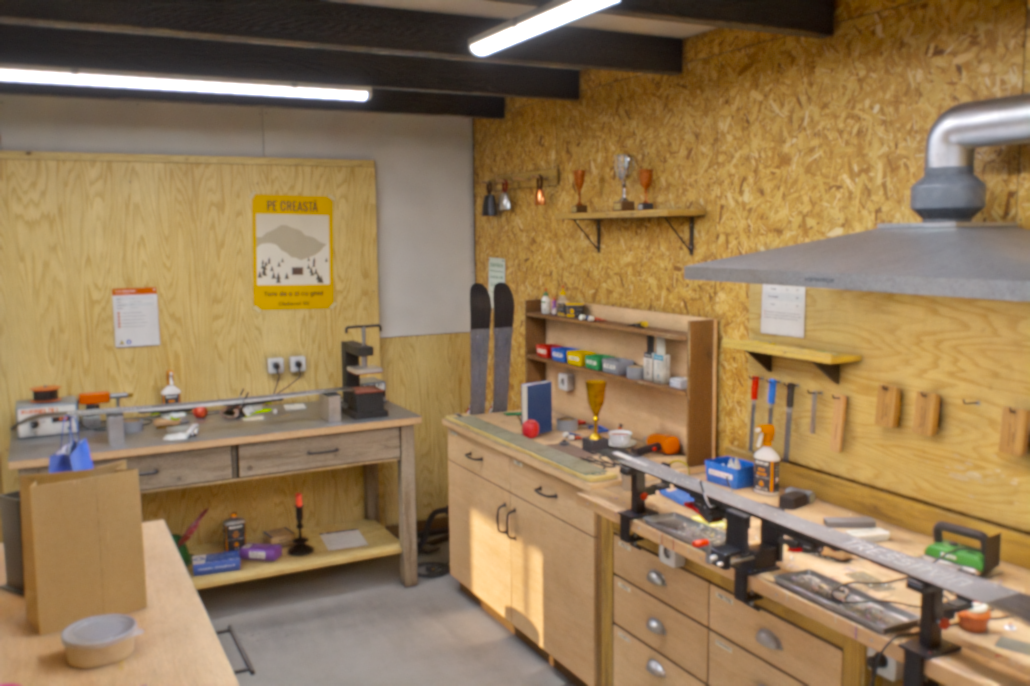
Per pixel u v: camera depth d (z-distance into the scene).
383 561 5.170
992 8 2.538
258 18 2.965
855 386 3.027
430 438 5.615
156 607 2.267
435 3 3.114
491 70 4.224
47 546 2.108
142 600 2.254
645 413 4.070
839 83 3.030
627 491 3.307
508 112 5.118
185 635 2.106
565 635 3.688
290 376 5.100
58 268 4.519
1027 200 2.485
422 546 5.224
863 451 3.014
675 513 2.987
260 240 4.950
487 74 4.217
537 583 3.875
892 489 2.920
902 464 2.880
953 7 2.644
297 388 5.125
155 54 3.570
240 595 4.707
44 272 4.493
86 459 2.734
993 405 2.590
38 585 2.102
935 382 2.754
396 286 5.418
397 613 4.462
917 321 2.797
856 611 2.244
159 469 4.167
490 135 5.334
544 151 4.789
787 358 3.295
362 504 5.369
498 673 3.845
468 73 4.173
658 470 2.912
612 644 3.338
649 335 3.904
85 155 4.524
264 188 4.934
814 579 2.446
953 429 2.710
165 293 4.758
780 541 2.385
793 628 2.508
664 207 3.913
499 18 3.344
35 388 4.380
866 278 2.209
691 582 2.899
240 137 4.929
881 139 2.896
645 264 4.061
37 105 4.479
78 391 4.615
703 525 2.866
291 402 5.117
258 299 4.976
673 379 3.730
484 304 4.623
